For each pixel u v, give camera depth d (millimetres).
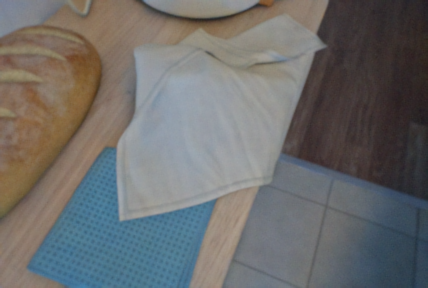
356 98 1590
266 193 1305
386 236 1206
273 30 517
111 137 405
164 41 508
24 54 351
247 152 378
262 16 544
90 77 402
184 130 358
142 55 367
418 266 1146
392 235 1208
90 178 359
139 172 365
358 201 1285
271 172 403
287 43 502
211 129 363
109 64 479
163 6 513
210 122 362
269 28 518
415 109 1550
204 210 342
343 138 1456
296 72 465
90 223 335
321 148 1426
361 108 1554
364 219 1244
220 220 344
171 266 311
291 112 494
